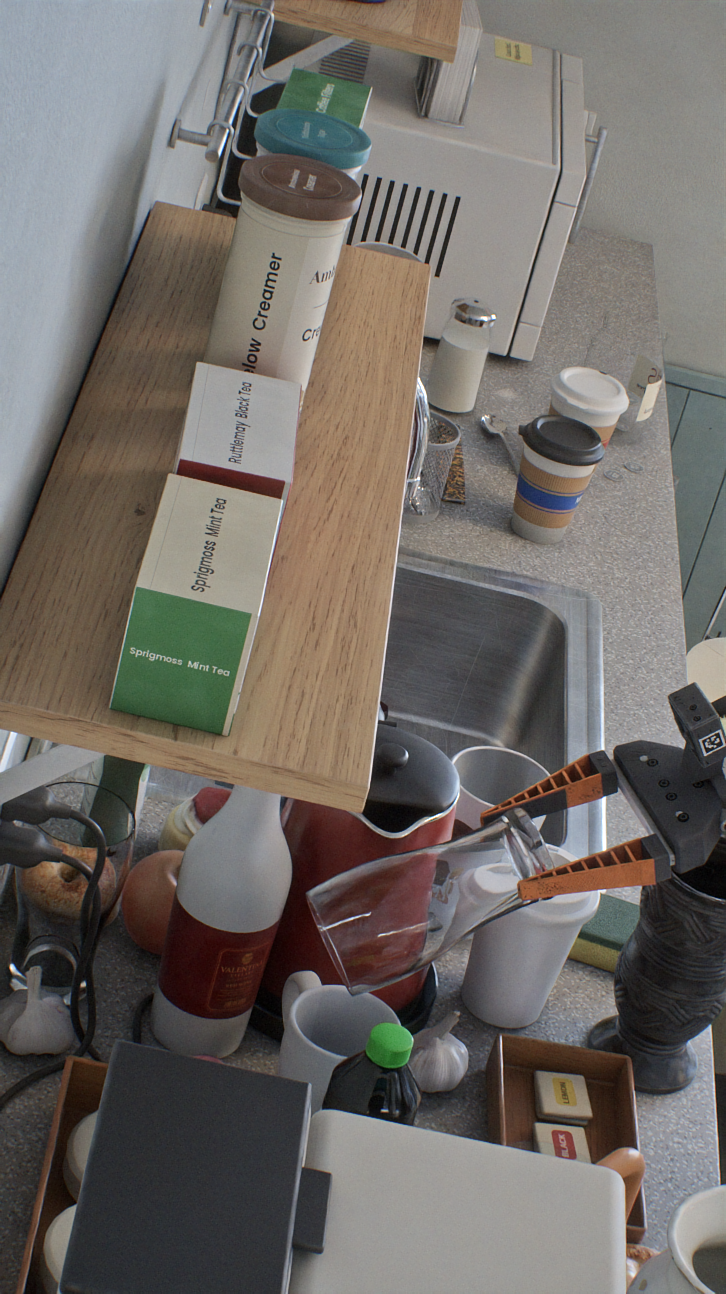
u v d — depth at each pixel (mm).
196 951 1888
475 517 2788
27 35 940
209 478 1460
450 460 2751
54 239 1253
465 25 2961
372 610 1518
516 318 3101
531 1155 1426
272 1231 1310
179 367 1728
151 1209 1303
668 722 2524
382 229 3050
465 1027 2056
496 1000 2050
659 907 1958
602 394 2845
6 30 878
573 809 2352
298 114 1668
